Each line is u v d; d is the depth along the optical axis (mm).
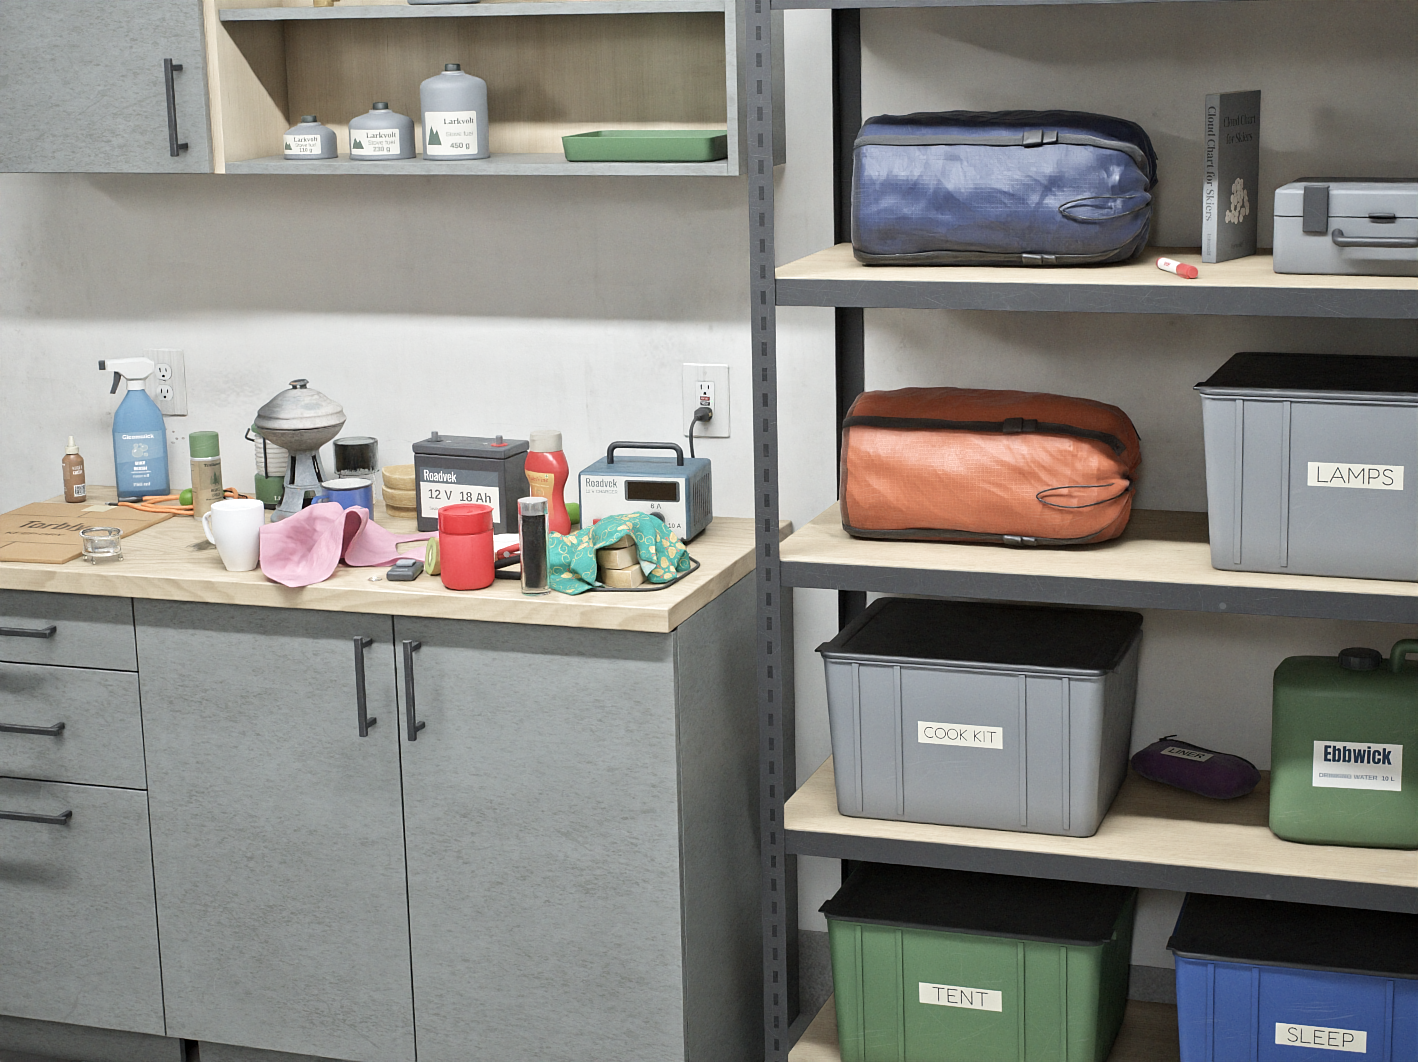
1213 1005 3703
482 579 3768
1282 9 3771
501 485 4096
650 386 4243
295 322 4439
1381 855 3633
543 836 3813
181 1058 4218
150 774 4025
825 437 4160
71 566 3993
